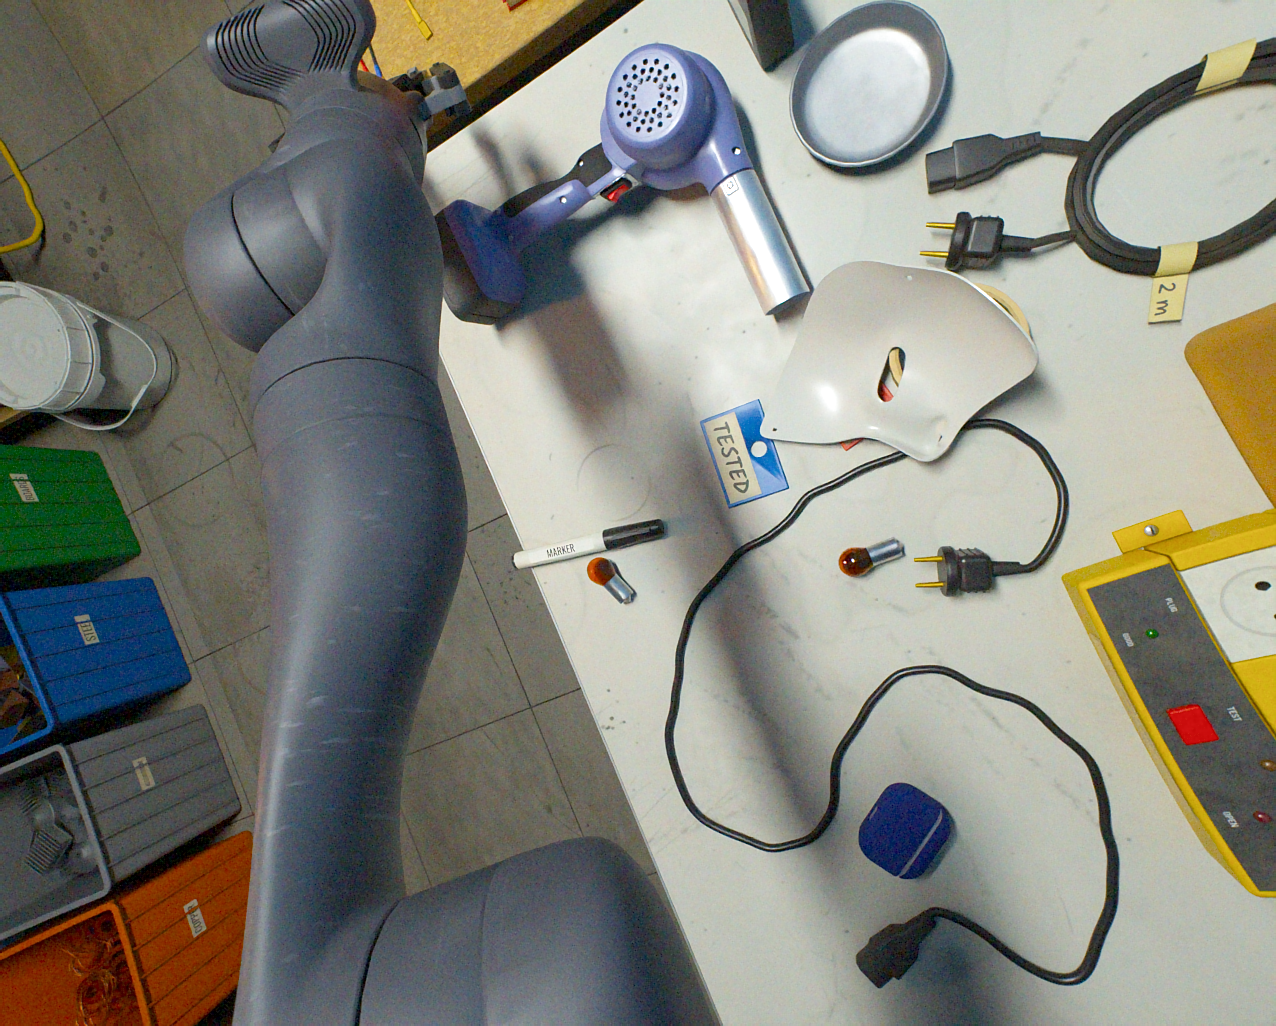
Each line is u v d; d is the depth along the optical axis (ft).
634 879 0.653
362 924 0.681
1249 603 1.564
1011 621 1.840
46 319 5.457
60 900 5.634
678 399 2.043
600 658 2.172
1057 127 1.740
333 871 0.700
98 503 6.181
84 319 5.450
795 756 2.023
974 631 1.866
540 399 2.166
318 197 0.998
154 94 5.908
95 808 5.288
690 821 2.127
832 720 1.986
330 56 1.397
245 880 6.007
